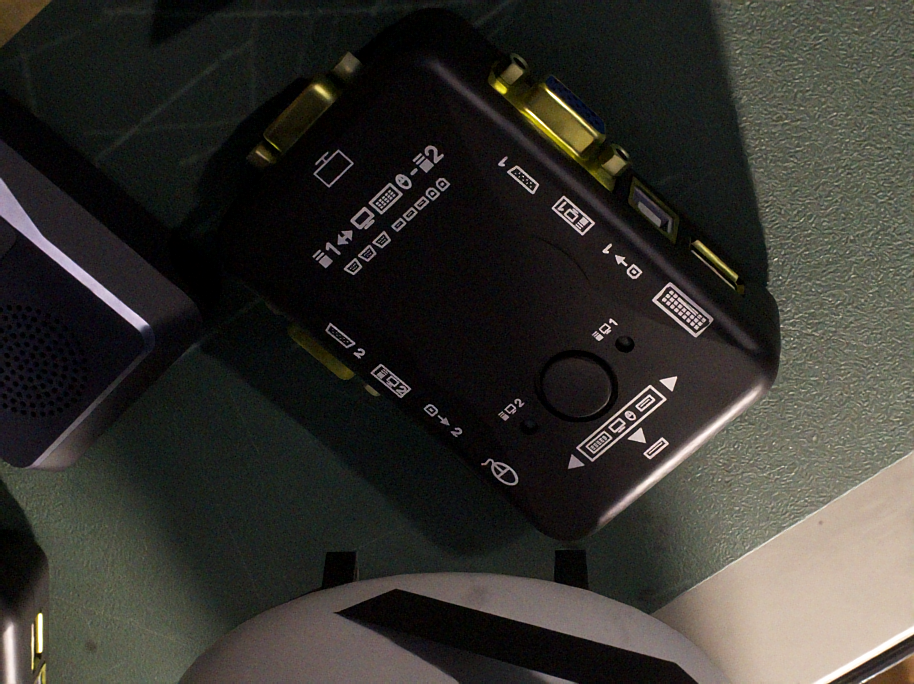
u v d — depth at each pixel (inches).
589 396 15.23
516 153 14.42
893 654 17.44
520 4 14.95
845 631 17.33
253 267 15.14
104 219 15.64
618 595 17.35
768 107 15.05
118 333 15.65
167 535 17.75
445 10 14.90
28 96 15.90
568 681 9.01
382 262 14.96
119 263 15.60
